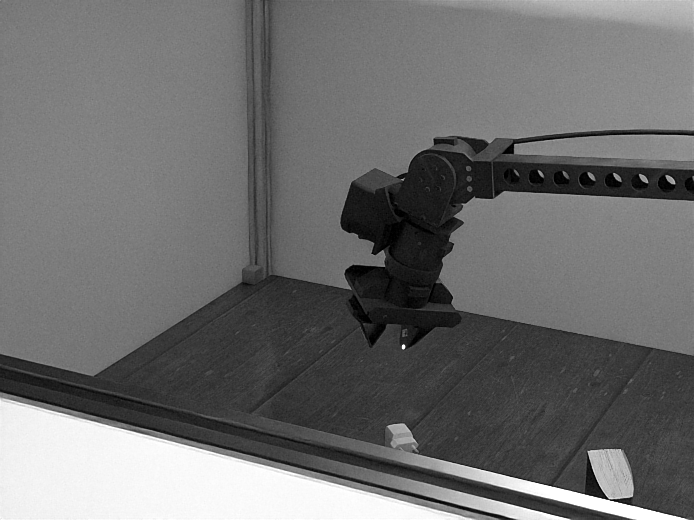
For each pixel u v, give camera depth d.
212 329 2.397
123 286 2.255
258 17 2.444
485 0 2.282
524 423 2.083
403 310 1.562
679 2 2.144
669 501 1.877
